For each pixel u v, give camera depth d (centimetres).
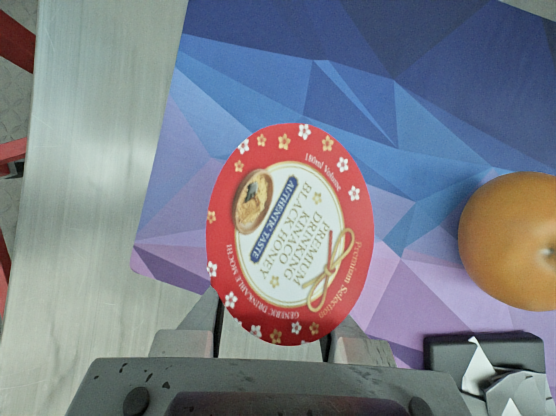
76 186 22.1
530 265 18.6
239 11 22.6
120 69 22.2
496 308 24.9
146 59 22.4
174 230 22.4
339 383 9.1
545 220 18.3
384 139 23.8
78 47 22.0
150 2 22.3
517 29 24.5
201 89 22.4
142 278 22.6
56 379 22.3
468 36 24.2
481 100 24.4
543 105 24.8
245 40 22.6
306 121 23.2
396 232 24.0
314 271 12.3
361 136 23.6
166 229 22.4
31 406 22.2
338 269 12.4
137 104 22.4
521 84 24.6
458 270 24.5
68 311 22.3
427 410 8.7
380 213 23.9
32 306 22.0
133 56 22.3
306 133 12.1
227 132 22.6
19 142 86.4
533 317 25.1
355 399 7.4
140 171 22.5
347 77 23.4
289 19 22.9
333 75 23.3
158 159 22.2
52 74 21.9
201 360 9.2
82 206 22.2
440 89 24.1
